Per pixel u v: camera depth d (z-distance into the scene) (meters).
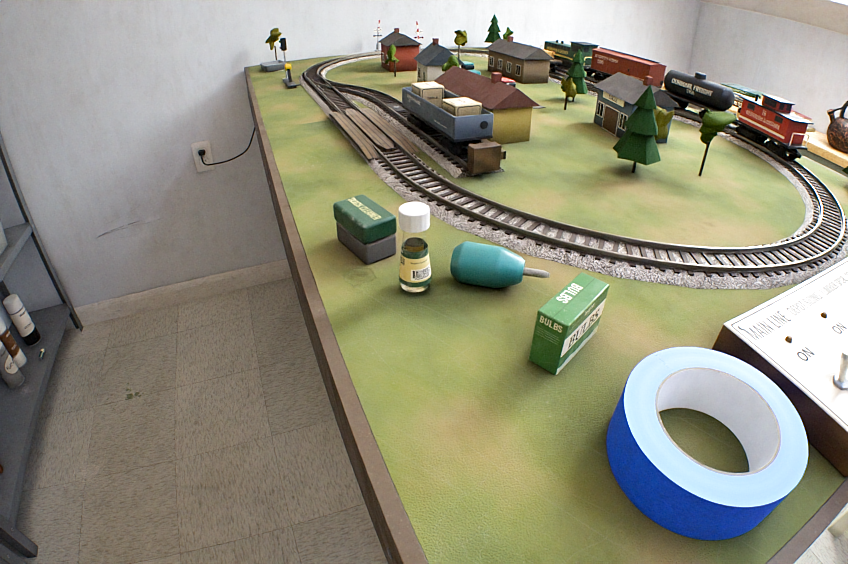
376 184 0.569
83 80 1.225
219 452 1.225
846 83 1.436
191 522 1.034
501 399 0.292
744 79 1.918
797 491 0.217
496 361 0.320
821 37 1.472
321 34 1.486
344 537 1.039
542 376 0.308
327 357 0.322
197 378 1.460
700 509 0.191
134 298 1.703
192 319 1.714
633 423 0.227
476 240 0.457
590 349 0.329
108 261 1.586
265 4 1.354
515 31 1.754
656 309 0.367
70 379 1.407
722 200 0.557
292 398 1.410
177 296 1.781
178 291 1.771
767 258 0.424
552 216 0.502
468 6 1.625
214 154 1.563
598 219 0.499
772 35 1.694
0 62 1.054
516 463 0.252
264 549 0.996
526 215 0.478
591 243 0.441
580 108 0.919
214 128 1.513
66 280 1.541
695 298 0.379
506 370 0.313
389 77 1.154
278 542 1.015
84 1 1.096
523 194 0.548
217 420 1.320
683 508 0.197
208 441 1.253
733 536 0.200
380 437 0.267
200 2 1.264
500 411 0.284
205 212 1.663
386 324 0.352
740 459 0.242
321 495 1.134
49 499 1.014
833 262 0.425
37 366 1.264
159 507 1.057
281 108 0.905
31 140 1.234
